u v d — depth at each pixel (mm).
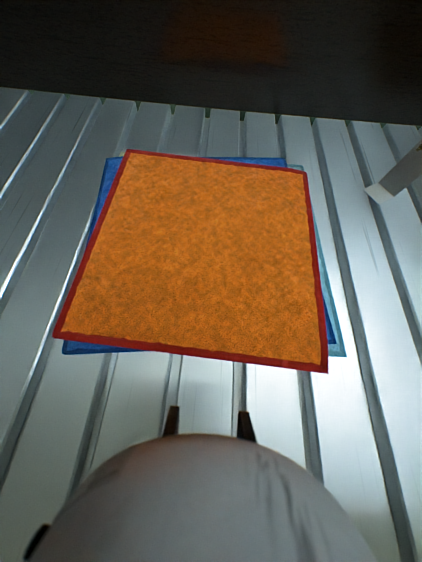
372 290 175
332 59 220
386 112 262
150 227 184
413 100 248
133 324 150
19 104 261
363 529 117
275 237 185
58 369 142
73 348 144
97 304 154
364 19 194
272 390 142
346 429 135
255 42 213
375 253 191
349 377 147
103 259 170
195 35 212
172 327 150
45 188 206
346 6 188
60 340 150
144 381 141
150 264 170
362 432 135
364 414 139
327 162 238
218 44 217
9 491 117
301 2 188
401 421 138
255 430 133
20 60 244
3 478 128
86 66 243
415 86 236
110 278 163
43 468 122
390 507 130
